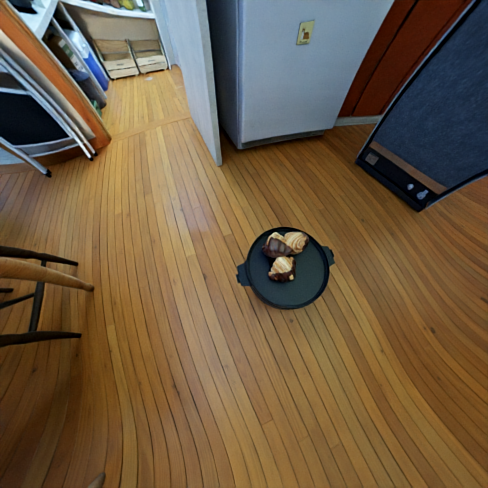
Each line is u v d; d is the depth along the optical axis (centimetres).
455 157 66.5
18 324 61.8
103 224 85.3
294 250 63.4
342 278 74.6
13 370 55.2
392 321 65.7
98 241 80.8
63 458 46.1
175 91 165.2
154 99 156.9
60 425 48.7
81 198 94.2
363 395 53.8
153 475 44.1
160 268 75.4
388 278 74.5
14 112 79.4
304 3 50.4
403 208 94.4
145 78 194.8
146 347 61.1
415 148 74.8
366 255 79.6
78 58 138.7
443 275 75.0
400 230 86.8
